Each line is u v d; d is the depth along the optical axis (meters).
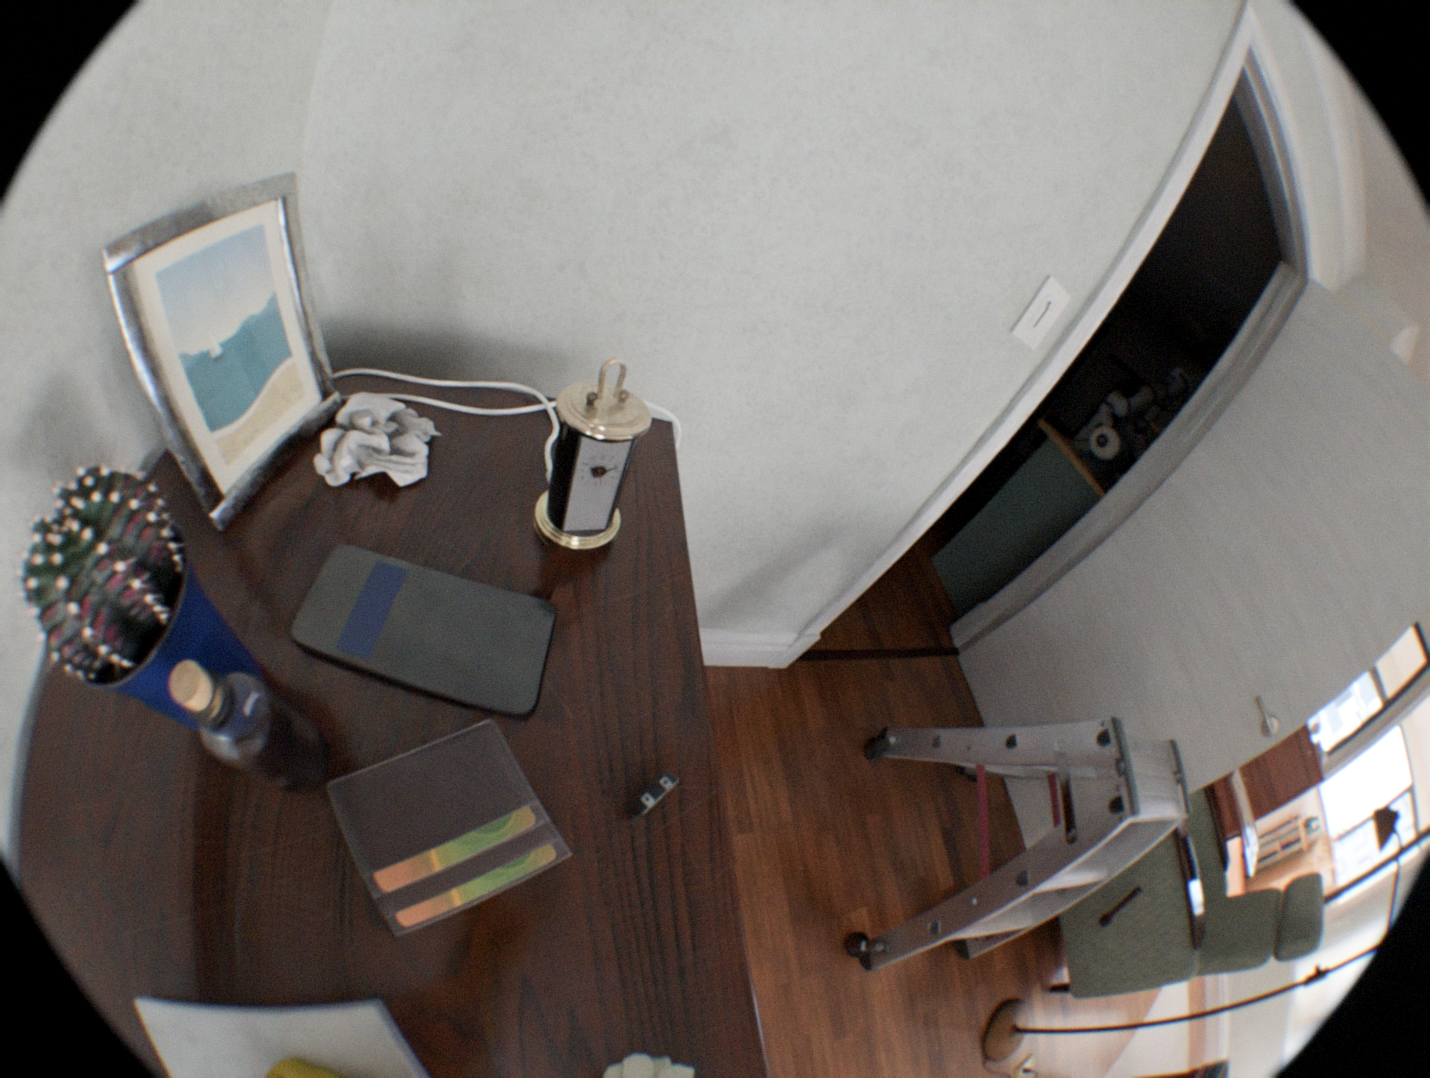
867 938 0.740
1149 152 0.261
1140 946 0.477
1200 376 2.108
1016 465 3.980
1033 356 0.569
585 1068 0.087
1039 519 1.499
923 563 2.000
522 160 0.313
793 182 0.372
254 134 0.130
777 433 0.647
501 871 0.143
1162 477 0.928
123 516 0.051
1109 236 0.390
